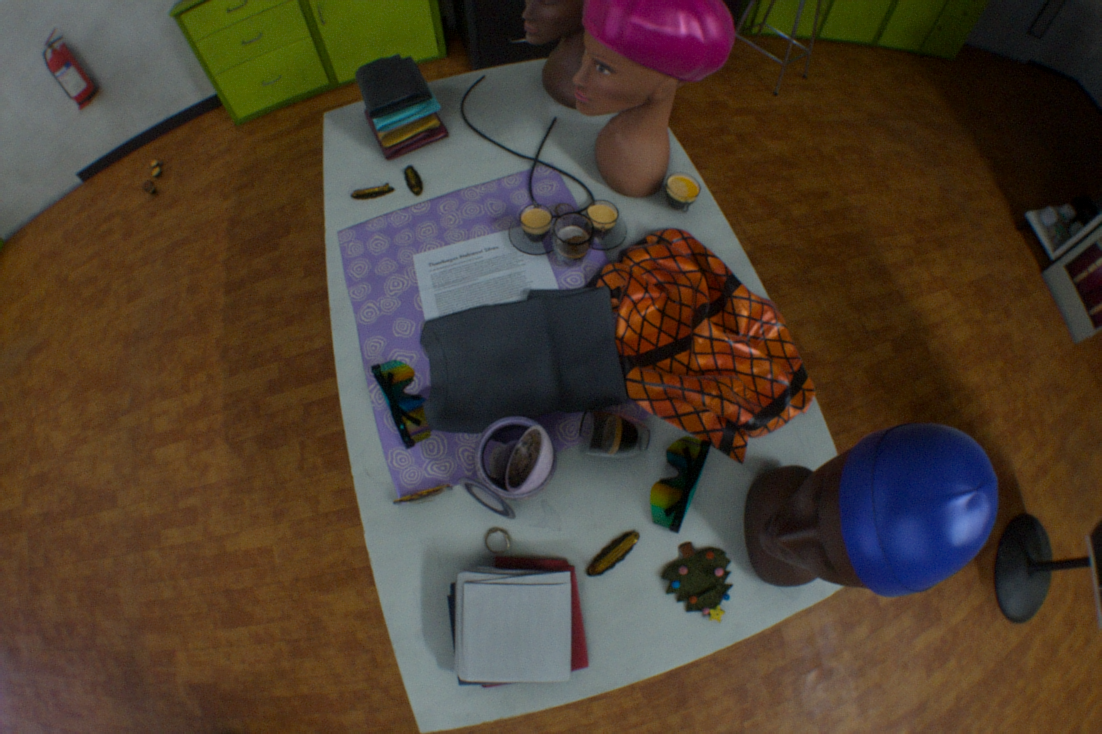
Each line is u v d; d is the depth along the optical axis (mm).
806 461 631
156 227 1827
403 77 760
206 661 1172
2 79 1098
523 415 633
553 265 746
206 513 1360
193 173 1947
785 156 1909
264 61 1775
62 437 1440
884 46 2430
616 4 478
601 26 508
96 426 1462
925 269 1703
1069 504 1281
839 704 1120
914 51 2467
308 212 1798
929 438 299
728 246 762
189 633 1202
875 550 286
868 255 1718
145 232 1822
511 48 1988
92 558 1264
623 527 606
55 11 1041
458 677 512
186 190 1904
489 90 912
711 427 650
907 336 1583
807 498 385
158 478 1396
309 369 1547
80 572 1237
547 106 888
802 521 383
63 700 1009
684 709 1157
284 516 1367
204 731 1071
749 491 613
